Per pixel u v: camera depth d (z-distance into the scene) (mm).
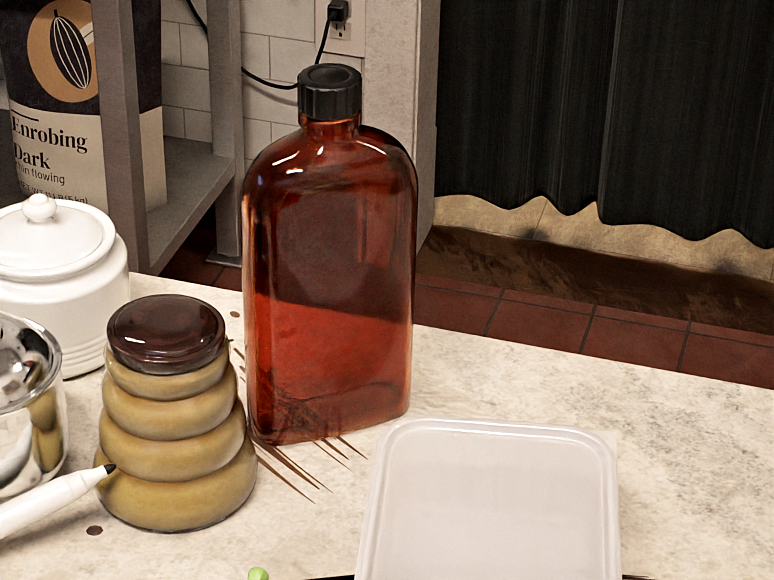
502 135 2755
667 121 2682
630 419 923
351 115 801
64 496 807
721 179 2709
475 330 2558
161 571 812
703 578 817
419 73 2516
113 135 2163
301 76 800
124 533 835
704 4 2543
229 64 2501
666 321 2590
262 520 846
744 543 839
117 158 2181
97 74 2118
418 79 2518
